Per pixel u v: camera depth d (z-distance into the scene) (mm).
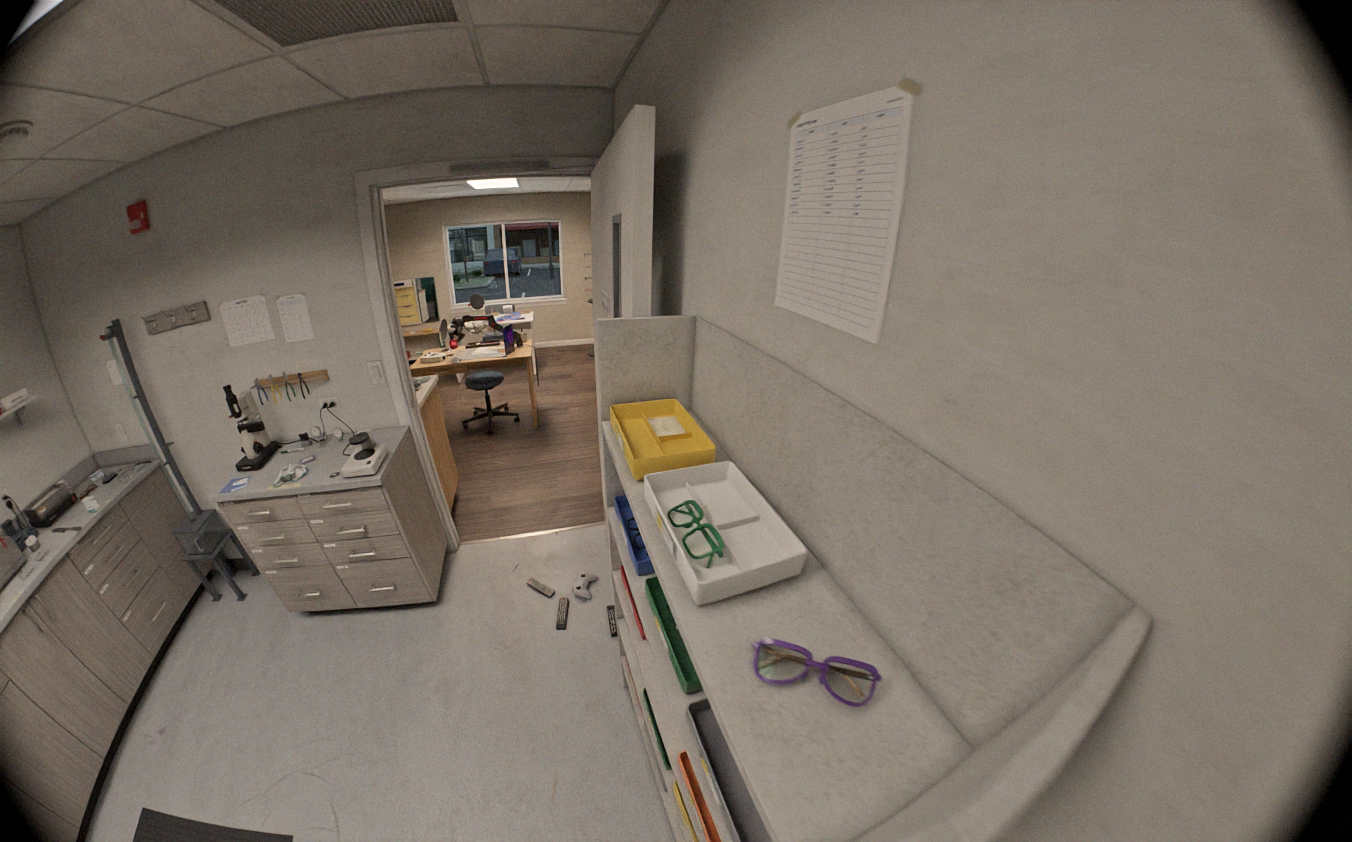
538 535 2373
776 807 249
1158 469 149
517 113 1329
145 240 877
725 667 383
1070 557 205
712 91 636
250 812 668
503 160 1396
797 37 389
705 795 427
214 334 1210
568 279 5825
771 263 567
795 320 533
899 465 376
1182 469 134
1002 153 216
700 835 519
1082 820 144
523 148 1407
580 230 5542
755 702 344
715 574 497
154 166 768
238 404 1234
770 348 606
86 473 958
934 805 141
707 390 858
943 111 252
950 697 303
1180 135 95
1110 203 153
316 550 1390
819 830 226
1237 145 65
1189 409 128
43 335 665
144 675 833
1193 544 123
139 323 995
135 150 631
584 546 2314
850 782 261
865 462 426
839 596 468
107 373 970
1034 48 158
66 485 784
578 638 1735
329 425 1617
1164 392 143
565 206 5308
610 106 1428
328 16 534
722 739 498
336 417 1559
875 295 384
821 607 454
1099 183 156
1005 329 253
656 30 851
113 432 1074
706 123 685
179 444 1298
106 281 826
